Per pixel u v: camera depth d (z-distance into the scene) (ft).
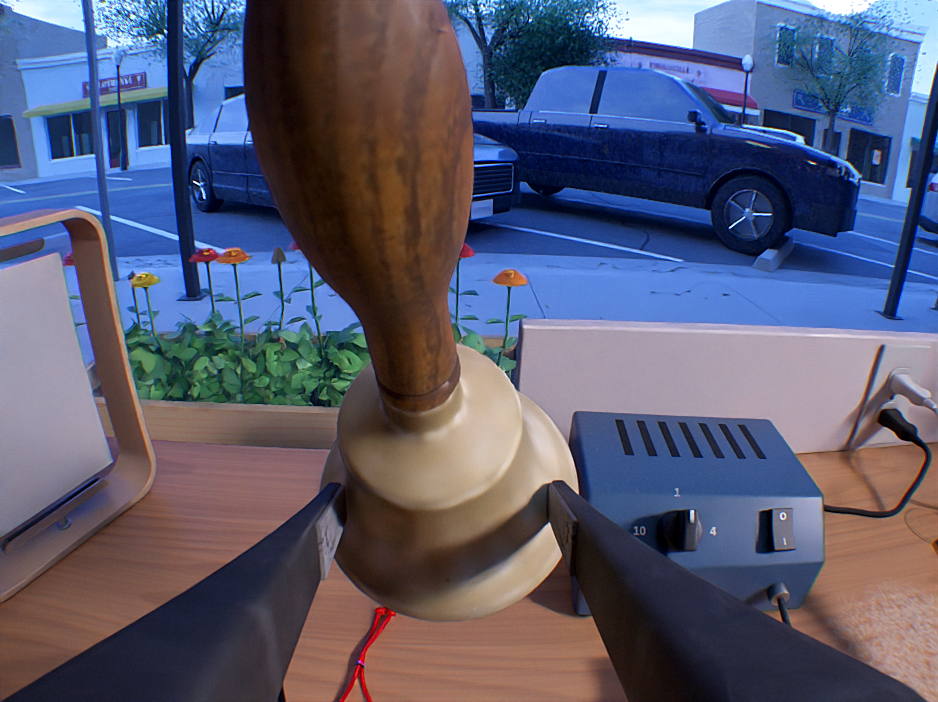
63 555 1.022
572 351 1.395
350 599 1.052
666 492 1.003
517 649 0.957
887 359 1.435
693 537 0.889
